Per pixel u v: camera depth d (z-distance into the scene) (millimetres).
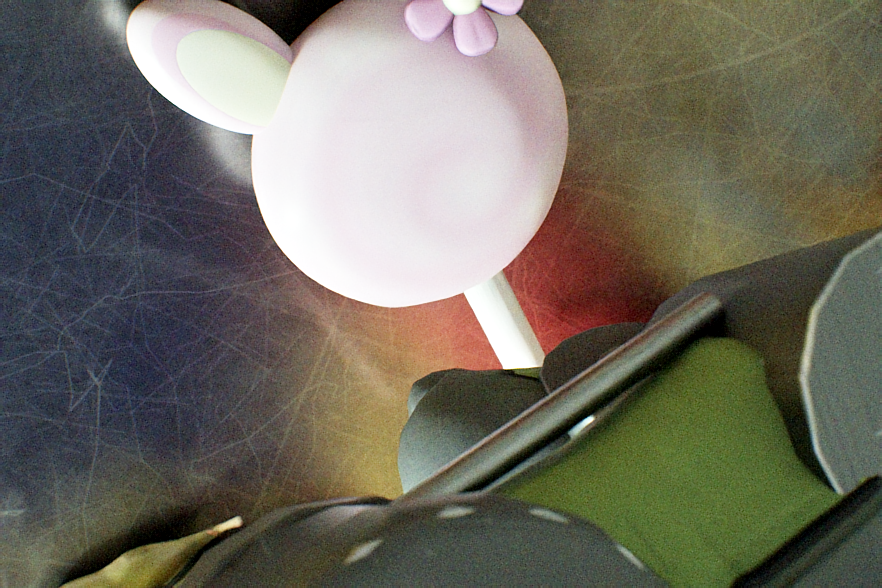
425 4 208
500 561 55
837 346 66
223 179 232
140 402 250
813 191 296
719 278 81
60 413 244
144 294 237
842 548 64
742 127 277
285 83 210
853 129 291
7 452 243
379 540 54
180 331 245
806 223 301
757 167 285
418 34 209
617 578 57
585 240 275
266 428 266
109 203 225
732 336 72
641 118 264
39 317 231
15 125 211
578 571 56
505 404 105
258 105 209
